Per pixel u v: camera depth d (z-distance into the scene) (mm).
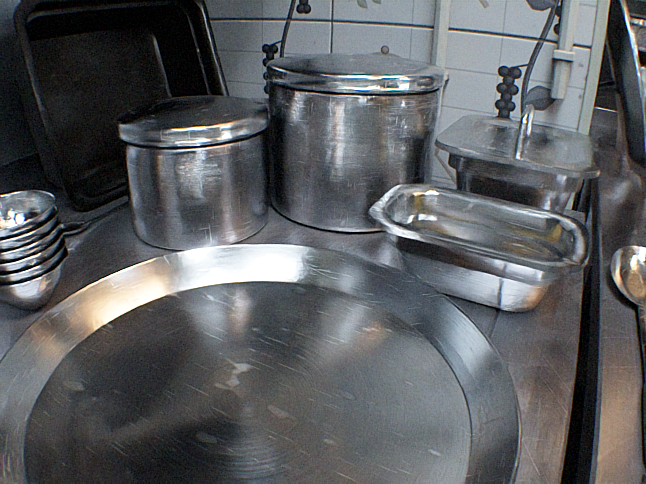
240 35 773
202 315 336
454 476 220
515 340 344
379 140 450
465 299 393
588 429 298
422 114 461
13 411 230
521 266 339
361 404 265
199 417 251
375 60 484
